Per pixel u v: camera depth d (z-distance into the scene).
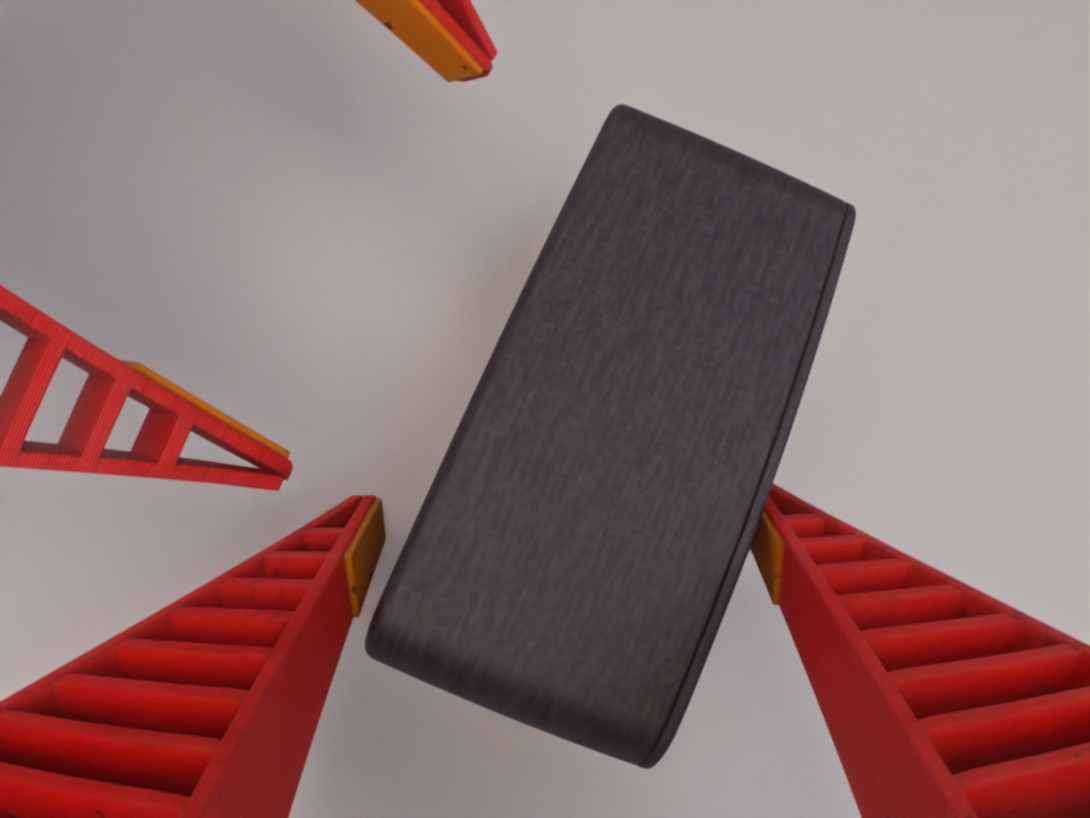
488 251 0.199
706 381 0.129
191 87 0.204
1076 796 0.065
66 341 0.082
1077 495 0.198
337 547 0.121
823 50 0.225
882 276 0.207
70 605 0.169
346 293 0.193
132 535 0.175
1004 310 0.209
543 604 0.119
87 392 0.092
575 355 0.129
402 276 0.195
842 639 0.093
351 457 0.184
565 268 0.132
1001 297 0.210
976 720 0.072
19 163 0.194
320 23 0.212
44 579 0.170
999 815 0.065
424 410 0.188
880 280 0.207
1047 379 0.205
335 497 0.182
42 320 0.079
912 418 0.198
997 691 0.082
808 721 0.178
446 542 0.120
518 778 0.170
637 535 0.123
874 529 0.191
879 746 0.078
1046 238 0.217
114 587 0.171
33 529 0.172
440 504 0.121
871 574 0.109
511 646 0.117
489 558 0.120
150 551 0.174
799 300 0.134
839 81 0.222
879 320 0.204
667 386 0.129
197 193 0.196
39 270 0.188
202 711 0.082
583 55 0.216
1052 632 0.086
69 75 0.202
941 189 0.217
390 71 0.209
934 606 0.100
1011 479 0.197
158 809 0.063
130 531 0.175
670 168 0.138
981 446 0.198
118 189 0.195
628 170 0.137
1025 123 0.227
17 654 0.165
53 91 0.201
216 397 0.184
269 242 0.195
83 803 0.064
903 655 0.091
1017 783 0.063
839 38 0.227
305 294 0.192
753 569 0.186
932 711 0.083
